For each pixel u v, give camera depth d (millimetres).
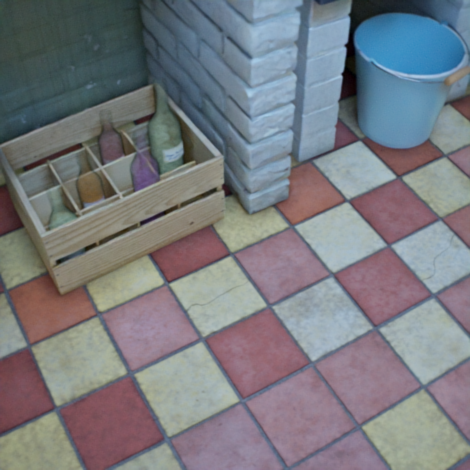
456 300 1371
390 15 1626
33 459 1153
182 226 1450
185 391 1244
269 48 1199
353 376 1262
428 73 1692
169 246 1469
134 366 1279
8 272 1425
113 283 1405
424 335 1318
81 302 1374
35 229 1277
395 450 1163
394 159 1644
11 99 1614
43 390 1243
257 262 1440
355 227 1502
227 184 1561
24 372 1267
